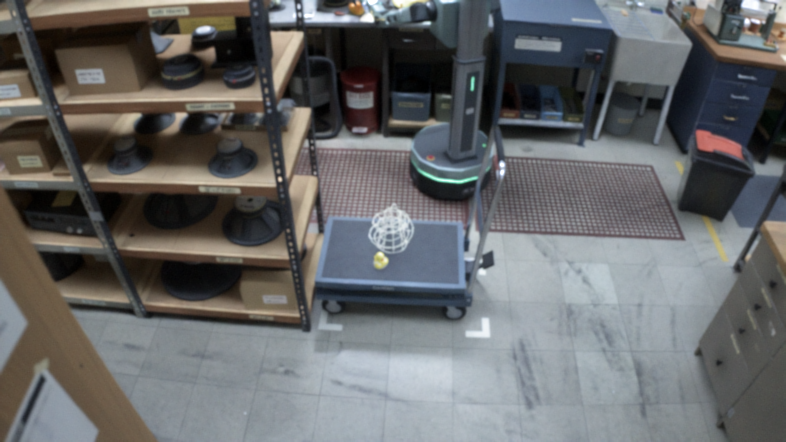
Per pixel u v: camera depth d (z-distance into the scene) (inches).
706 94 138.36
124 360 101.80
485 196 138.55
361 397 97.68
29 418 34.31
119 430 47.53
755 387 78.99
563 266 121.25
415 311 112.21
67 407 39.25
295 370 101.65
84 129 96.49
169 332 107.24
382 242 109.09
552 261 122.38
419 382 100.05
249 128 94.38
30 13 66.26
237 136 93.50
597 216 133.51
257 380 99.82
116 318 109.33
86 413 42.03
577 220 132.39
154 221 100.04
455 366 102.57
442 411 95.63
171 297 107.71
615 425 92.55
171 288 108.47
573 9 138.69
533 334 107.81
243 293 102.84
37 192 106.82
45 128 84.87
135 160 86.62
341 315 111.35
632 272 119.76
